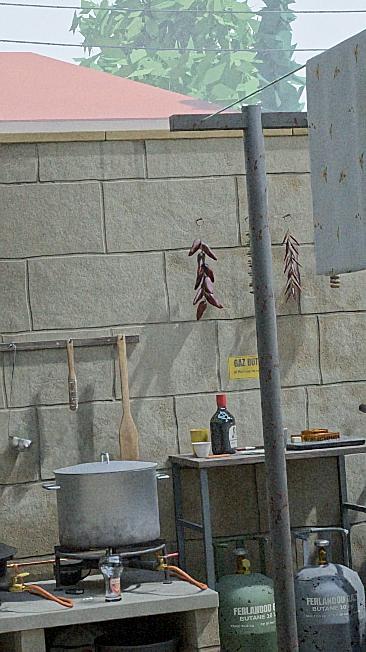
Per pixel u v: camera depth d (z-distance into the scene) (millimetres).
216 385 5829
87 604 5033
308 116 2414
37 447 5625
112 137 5726
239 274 5868
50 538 5629
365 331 6010
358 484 5984
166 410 5769
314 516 5928
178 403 5784
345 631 5577
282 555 2995
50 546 5629
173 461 5698
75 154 5696
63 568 5363
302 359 5932
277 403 3001
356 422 5989
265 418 3003
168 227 5792
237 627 5479
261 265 3000
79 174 5699
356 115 2227
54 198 5669
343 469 5935
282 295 5915
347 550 5728
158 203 5783
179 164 5811
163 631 5356
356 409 5990
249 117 3003
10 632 5117
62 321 5665
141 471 5246
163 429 5764
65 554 5253
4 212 5614
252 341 5875
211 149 5849
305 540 5800
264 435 3009
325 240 2385
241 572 5608
